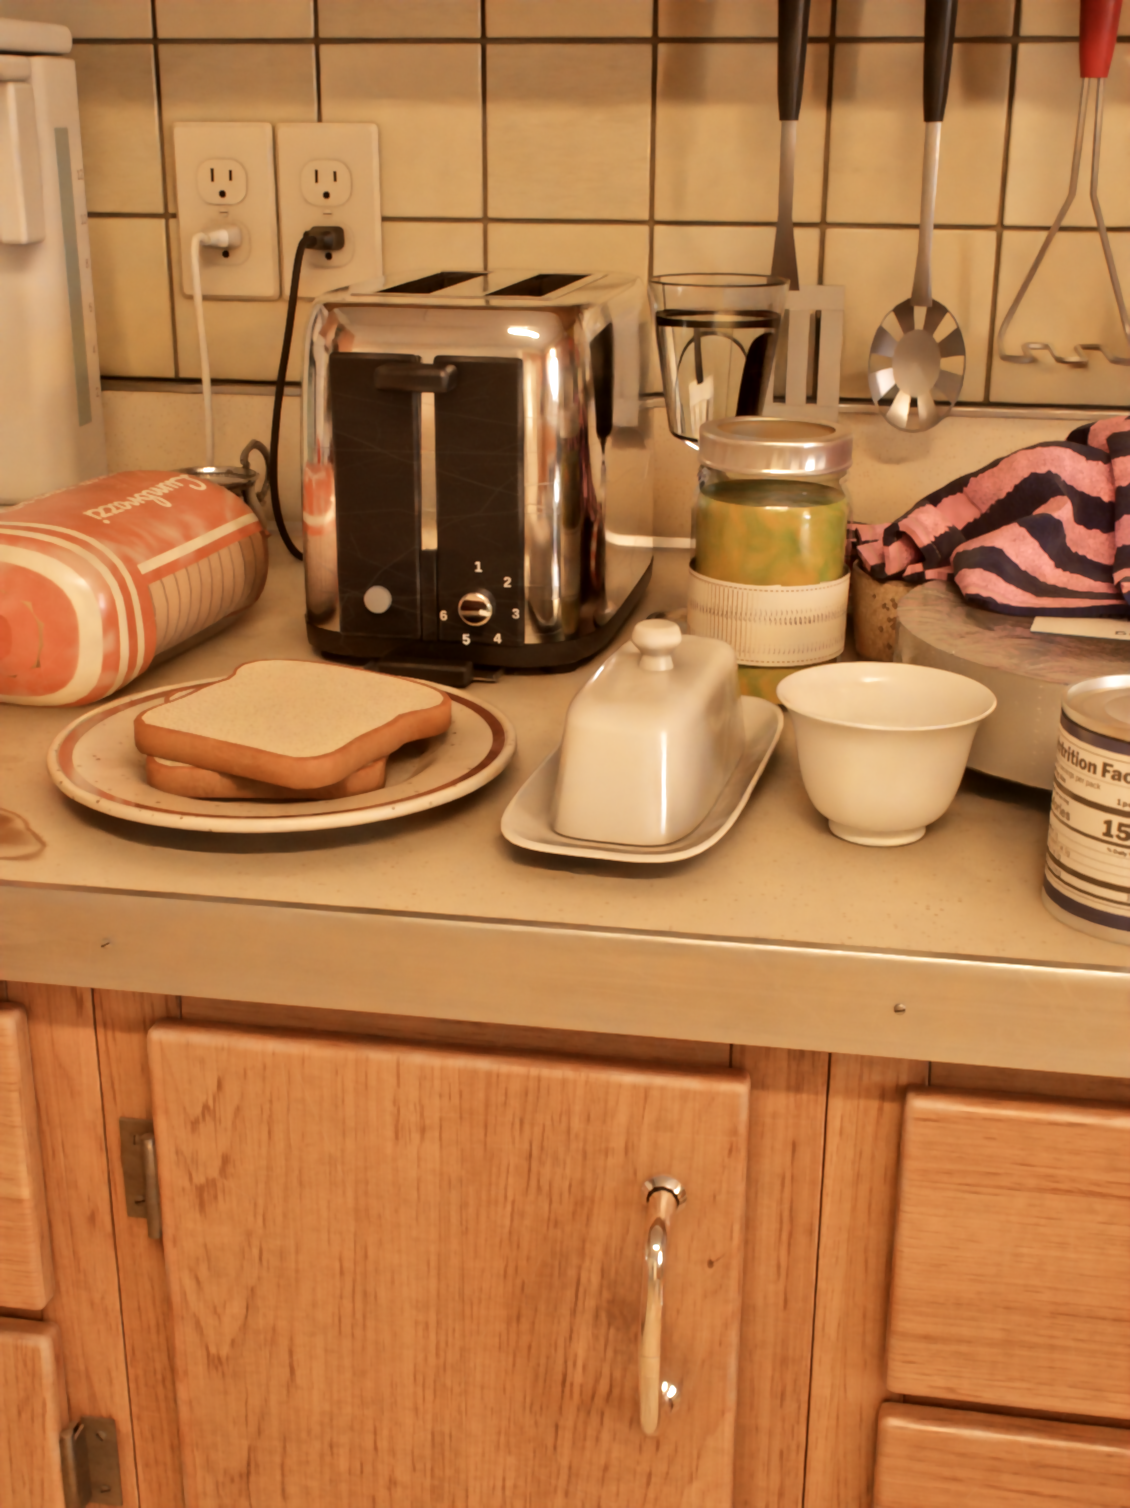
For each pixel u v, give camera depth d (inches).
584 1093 27.64
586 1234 28.47
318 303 36.60
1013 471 35.26
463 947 26.33
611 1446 29.74
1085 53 41.24
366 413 35.94
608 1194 28.16
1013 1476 28.58
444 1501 30.72
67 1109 30.17
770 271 46.26
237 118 47.33
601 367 36.66
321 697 31.45
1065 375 45.88
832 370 45.39
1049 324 45.54
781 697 28.69
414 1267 29.24
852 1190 28.11
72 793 29.10
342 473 36.45
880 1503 29.21
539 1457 30.07
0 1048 29.23
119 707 33.24
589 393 36.22
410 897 27.11
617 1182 28.06
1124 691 26.91
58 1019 29.61
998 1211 27.08
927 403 45.15
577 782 28.53
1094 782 25.34
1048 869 26.70
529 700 36.18
